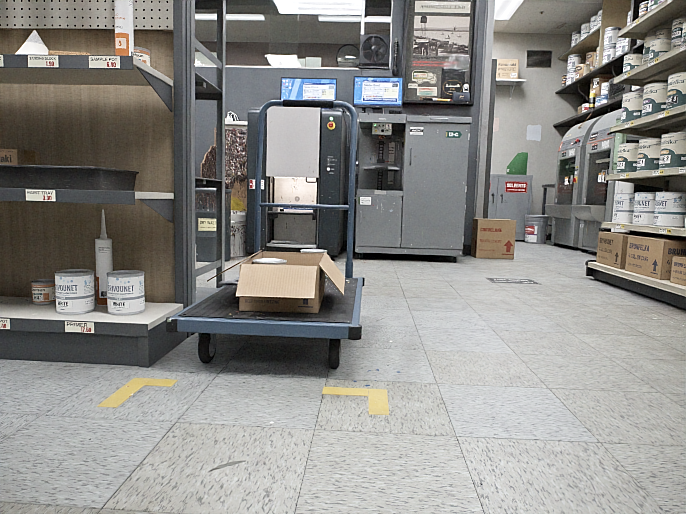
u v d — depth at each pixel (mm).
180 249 1633
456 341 1768
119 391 1224
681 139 2632
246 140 4203
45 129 1645
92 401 1163
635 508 810
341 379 1362
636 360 1606
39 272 1702
